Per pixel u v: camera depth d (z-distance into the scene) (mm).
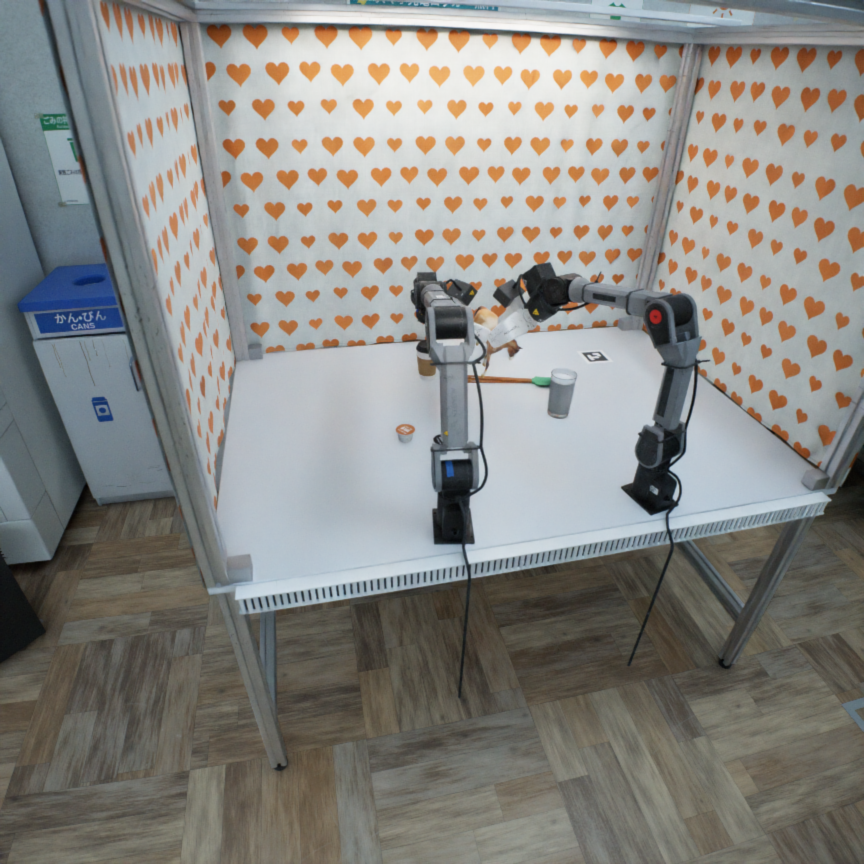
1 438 1633
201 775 1376
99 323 1818
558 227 1764
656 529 1145
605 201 1746
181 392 800
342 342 1813
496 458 1331
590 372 1708
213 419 1303
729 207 1512
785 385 1402
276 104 1403
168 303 942
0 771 1347
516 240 1762
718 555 2064
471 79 1480
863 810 1320
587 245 1816
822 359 1287
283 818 1302
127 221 642
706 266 1634
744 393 1544
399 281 1741
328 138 1482
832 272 1231
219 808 1313
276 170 1489
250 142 1439
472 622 1798
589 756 1446
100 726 1466
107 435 2021
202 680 1597
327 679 1616
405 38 1388
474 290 1386
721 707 1562
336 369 1682
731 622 1811
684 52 1537
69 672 1594
